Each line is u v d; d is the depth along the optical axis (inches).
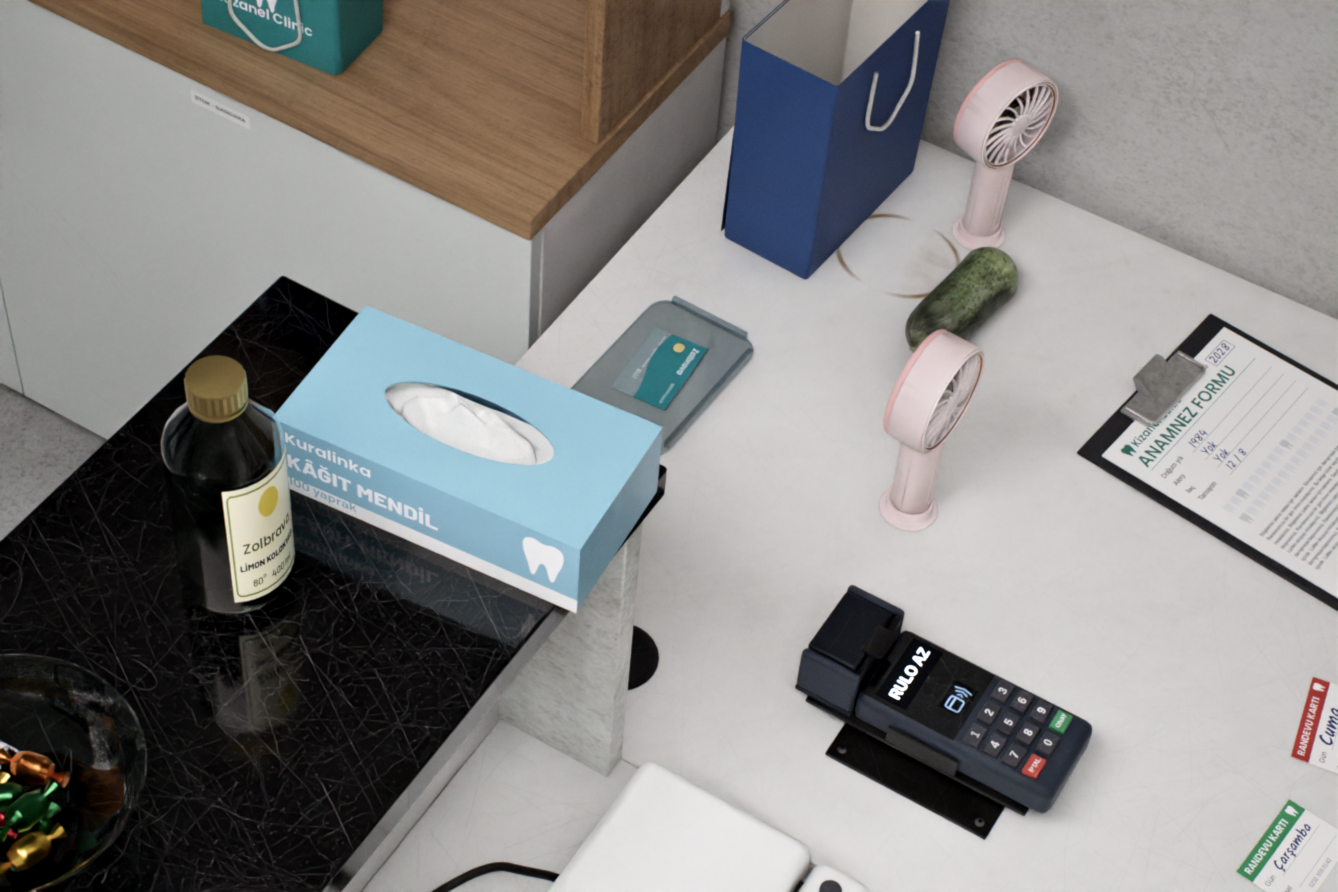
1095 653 76.91
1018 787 70.65
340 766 56.12
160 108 93.52
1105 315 87.08
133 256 101.51
